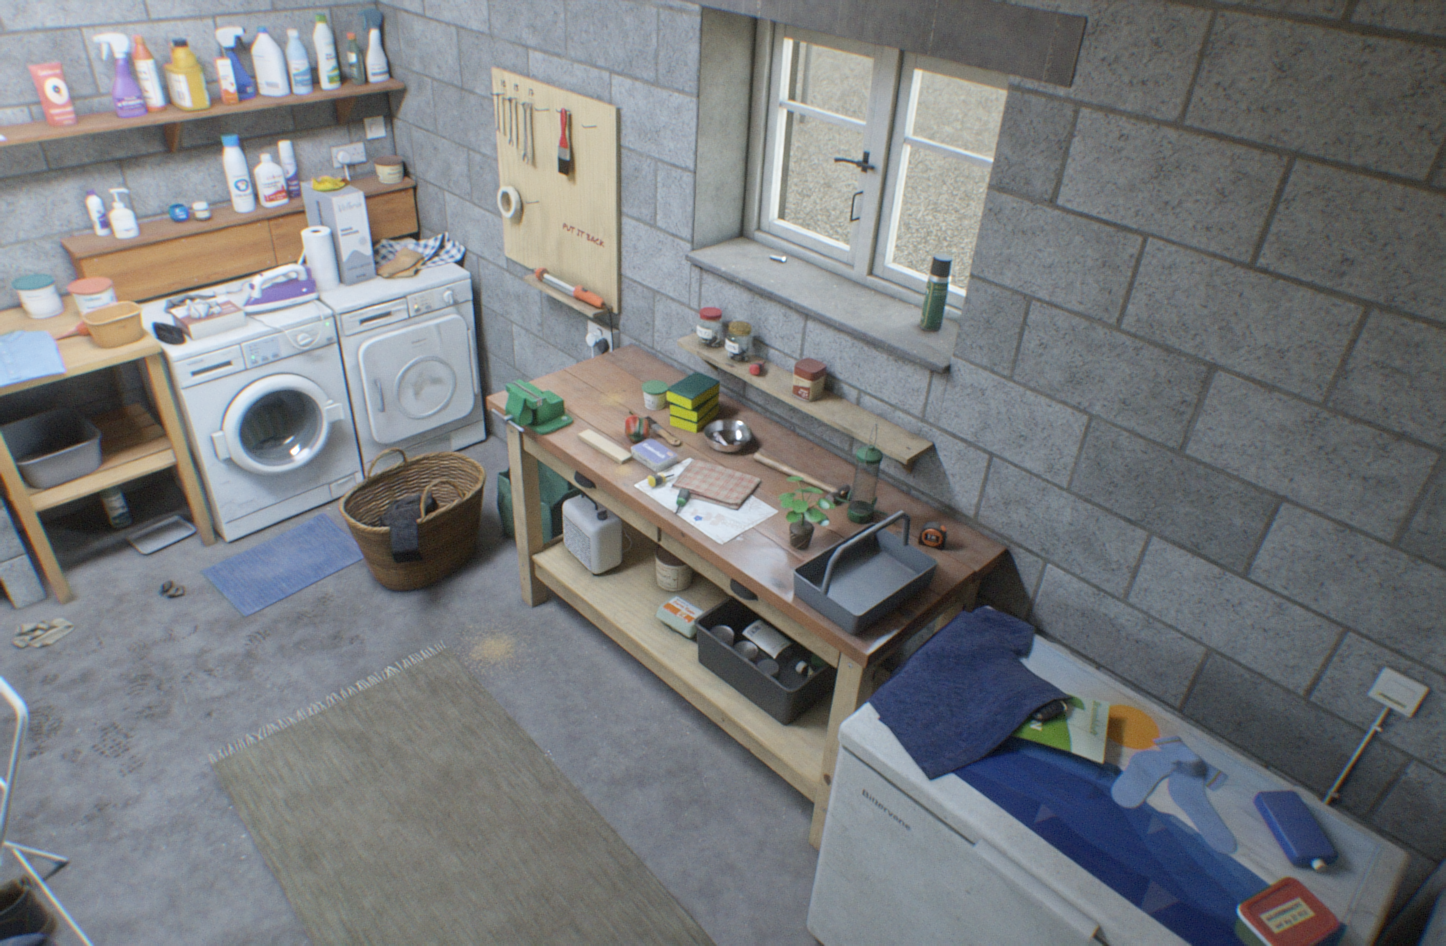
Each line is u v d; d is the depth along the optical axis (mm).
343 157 4061
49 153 3343
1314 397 1939
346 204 3720
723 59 2852
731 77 2907
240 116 3735
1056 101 2089
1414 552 1912
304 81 3715
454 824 2828
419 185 4216
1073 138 2093
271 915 2571
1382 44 1646
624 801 2938
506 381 4312
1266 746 2305
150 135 3542
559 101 3273
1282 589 2134
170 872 2656
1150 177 2007
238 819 2807
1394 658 2015
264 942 2509
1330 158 1765
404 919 2576
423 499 3450
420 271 4037
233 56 3543
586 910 2631
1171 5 1856
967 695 2212
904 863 2155
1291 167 1816
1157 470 2245
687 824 2883
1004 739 2077
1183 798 2004
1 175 3274
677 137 2964
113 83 3305
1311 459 1987
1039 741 2077
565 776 3003
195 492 3674
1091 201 2116
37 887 2596
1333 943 1752
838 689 2470
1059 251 2215
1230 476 2126
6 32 3117
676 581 3347
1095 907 1792
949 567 2555
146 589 3589
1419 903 2060
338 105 3961
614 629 3265
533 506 3386
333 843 2752
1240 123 1849
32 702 3118
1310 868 1877
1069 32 2009
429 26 3700
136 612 3486
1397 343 1798
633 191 3208
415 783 2941
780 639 3116
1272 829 1936
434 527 3524
